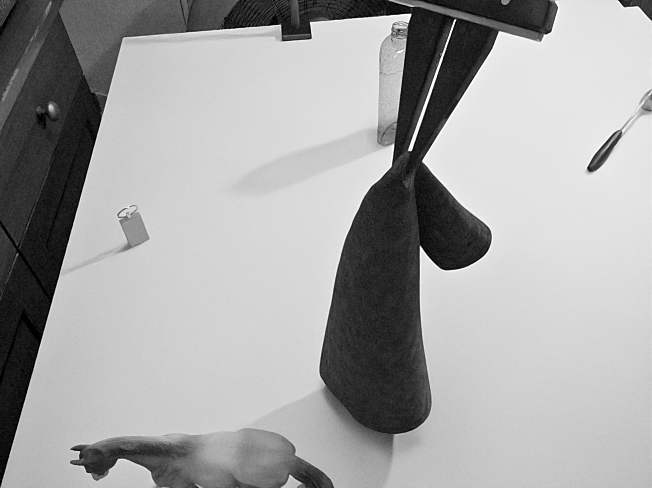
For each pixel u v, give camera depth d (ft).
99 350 2.404
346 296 1.820
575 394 2.191
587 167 2.979
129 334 2.449
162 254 2.735
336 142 3.223
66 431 2.180
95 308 2.546
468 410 2.166
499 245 2.685
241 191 2.996
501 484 1.989
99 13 5.897
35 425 2.201
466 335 2.378
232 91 3.587
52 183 3.513
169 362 2.353
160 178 3.087
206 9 5.104
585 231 2.719
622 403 2.161
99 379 2.316
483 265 2.612
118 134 3.350
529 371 2.261
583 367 2.263
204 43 3.973
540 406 2.166
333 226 2.807
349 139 3.236
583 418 2.129
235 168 3.115
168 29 6.062
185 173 3.105
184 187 3.033
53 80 3.641
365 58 3.768
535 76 3.554
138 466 2.081
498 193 2.908
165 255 2.730
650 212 2.781
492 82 3.533
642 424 2.107
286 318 2.469
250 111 3.445
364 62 3.738
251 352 2.367
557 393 2.197
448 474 2.017
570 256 2.626
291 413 2.187
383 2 5.749
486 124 3.271
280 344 2.386
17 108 3.167
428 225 1.758
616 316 2.409
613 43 3.754
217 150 3.220
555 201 2.855
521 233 2.728
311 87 3.580
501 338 2.362
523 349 2.325
